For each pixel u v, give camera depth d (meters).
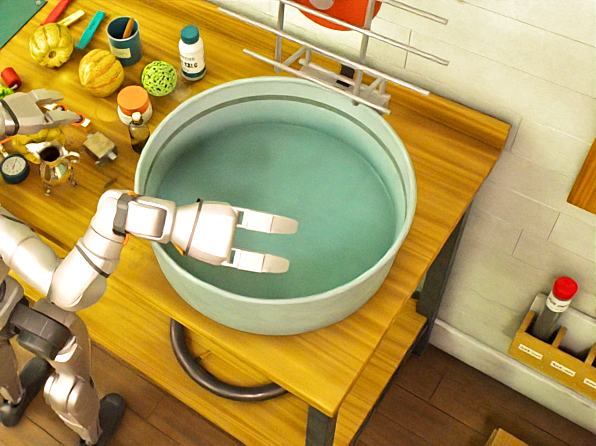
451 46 1.583
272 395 2.103
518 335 1.929
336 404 1.435
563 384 2.103
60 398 2.042
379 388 2.089
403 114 1.732
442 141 1.680
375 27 1.672
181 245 1.276
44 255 1.406
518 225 1.806
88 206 1.748
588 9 1.352
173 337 2.231
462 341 2.231
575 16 1.375
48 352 1.804
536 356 1.941
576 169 1.596
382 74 1.362
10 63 2.014
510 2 1.435
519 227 1.809
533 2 1.406
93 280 1.324
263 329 1.498
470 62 1.580
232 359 2.198
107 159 1.799
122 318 2.319
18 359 2.546
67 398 2.043
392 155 1.555
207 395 2.158
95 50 1.869
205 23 1.961
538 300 1.909
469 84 1.619
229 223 1.263
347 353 1.480
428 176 1.643
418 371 2.310
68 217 1.742
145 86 1.845
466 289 2.085
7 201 1.793
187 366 2.179
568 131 1.546
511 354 1.999
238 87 1.671
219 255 1.267
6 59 2.023
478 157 1.646
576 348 1.943
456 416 2.227
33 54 1.945
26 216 1.763
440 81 1.661
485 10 1.479
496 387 2.249
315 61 1.809
